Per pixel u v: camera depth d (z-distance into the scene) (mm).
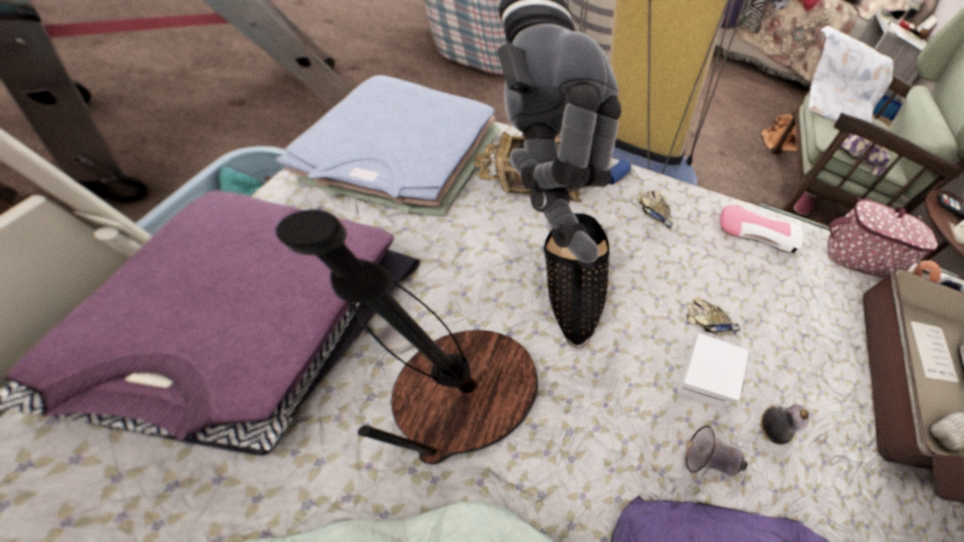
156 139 940
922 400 734
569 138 276
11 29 587
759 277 753
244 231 386
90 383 294
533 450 459
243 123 1056
